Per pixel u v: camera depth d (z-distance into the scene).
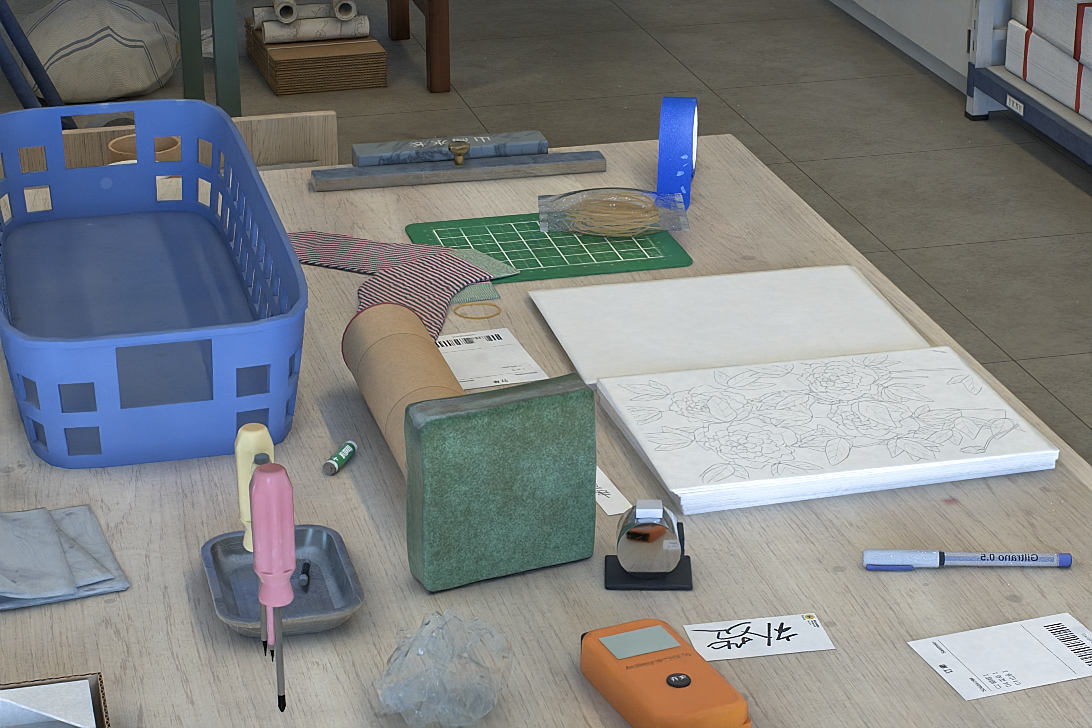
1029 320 4.645
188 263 2.311
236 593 1.703
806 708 1.561
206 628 1.662
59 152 2.415
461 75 6.212
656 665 1.559
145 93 6.065
